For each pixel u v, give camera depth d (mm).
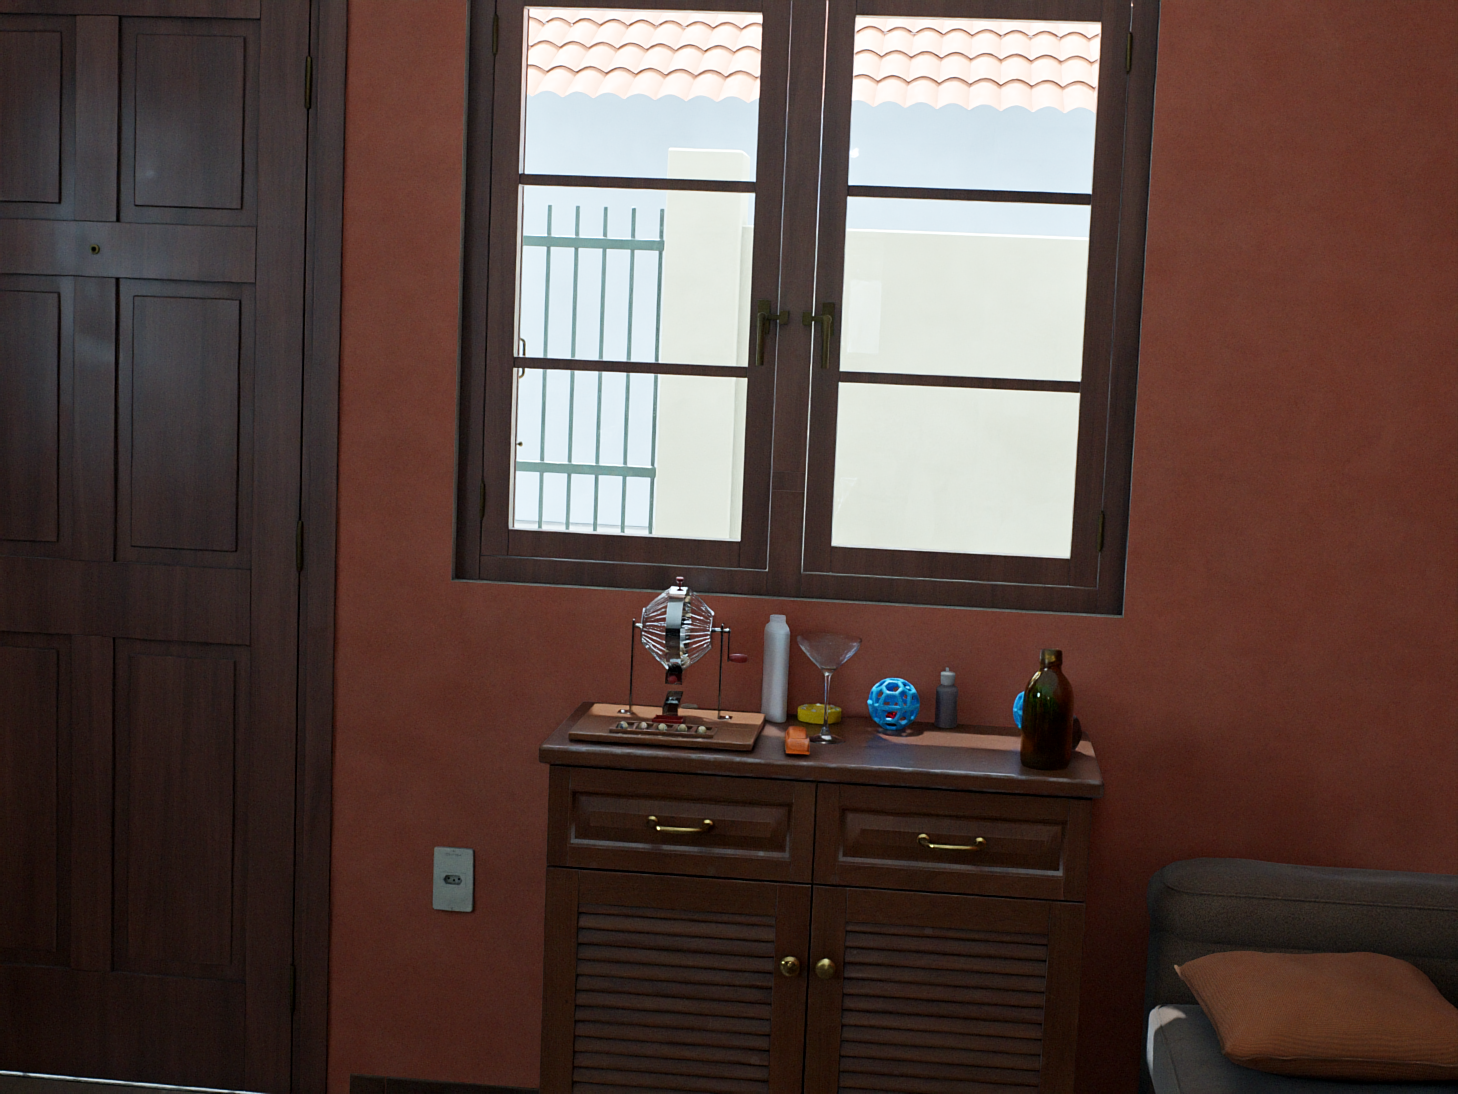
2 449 3822
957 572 3687
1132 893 3685
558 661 3750
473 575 3780
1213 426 3584
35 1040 3936
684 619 3599
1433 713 3597
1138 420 3596
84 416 3794
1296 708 3620
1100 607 3667
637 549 3743
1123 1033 3714
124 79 3730
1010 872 3291
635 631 3546
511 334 3725
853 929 3329
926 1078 3352
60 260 3767
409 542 3755
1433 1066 2940
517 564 3769
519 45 3668
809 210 3646
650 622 3724
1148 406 3592
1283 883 3400
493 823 3795
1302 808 3638
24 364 3800
